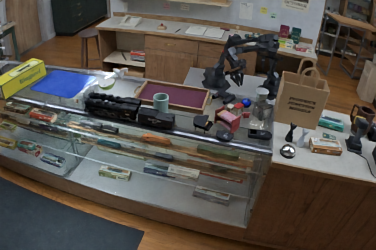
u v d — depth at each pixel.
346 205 1.419
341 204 1.424
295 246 1.774
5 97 1.628
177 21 3.110
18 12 4.138
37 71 1.817
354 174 1.278
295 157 1.370
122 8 3.202
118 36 3.431
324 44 5.266
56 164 2.081
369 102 3.713
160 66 3.063
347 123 1.633
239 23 2.956
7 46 4.041
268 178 1.453
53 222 1.989
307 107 1.486
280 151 1.384
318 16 2.635
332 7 4.744
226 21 2.984
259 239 1.820
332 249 1.704
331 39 5.034
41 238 1.859
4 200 2.082
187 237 1.987
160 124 1.435
